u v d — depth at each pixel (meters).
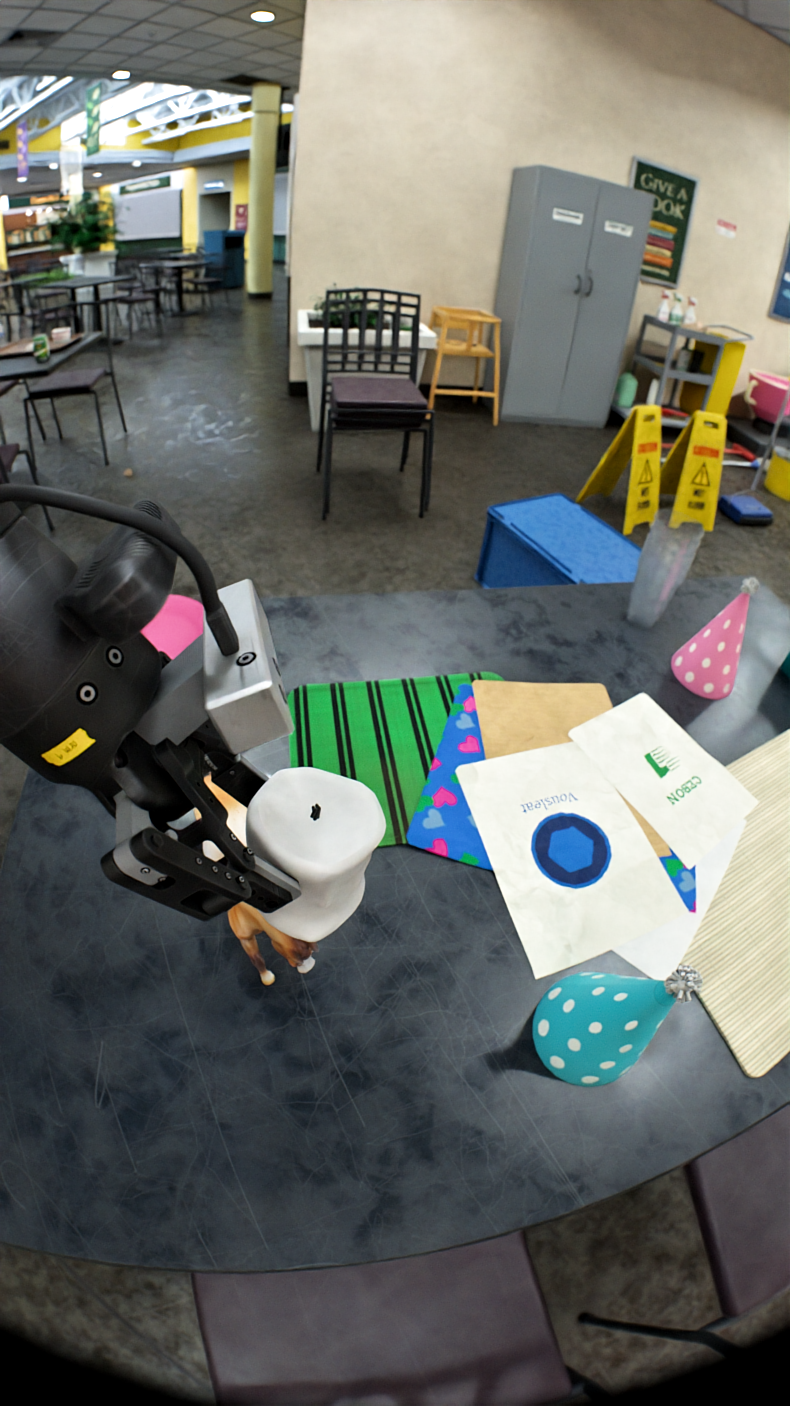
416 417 2.207
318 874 0.234
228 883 0.184
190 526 2.280
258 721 0.178
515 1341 0.194
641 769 0.560
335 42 2.403
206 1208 0.202
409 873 0.456
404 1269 0.279
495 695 0.643
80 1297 0.291
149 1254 0.161
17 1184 0.175
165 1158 0.228
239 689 0.174
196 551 0.179
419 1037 0.333
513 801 0.519
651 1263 0.407
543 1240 0.483
